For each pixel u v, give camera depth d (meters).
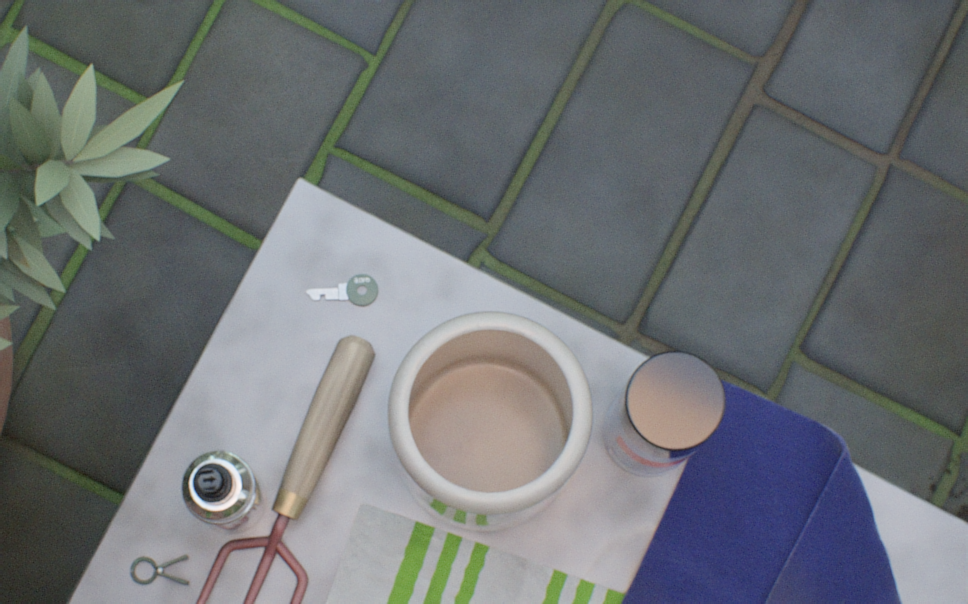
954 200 2.490
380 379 1.641
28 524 2.455
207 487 1.466
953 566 1.617
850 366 2.466
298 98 2.514
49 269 1.401
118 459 2.463
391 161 2.503
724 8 2.519
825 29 2.515
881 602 1.596
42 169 1.159
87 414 2.470
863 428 2.455
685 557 1.614
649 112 2.505
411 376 1.438
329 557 1.624
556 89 2.513
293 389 1.641
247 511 1.530
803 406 2.459
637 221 2.489
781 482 1.622
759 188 2.492
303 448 1.606
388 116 2.508
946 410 2.456
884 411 2.460
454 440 1.621
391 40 2.527
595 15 2.524
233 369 1.643
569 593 1.616
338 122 2.515
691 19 2.522
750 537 1.617
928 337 2.467
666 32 2.519
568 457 1.430
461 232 2.493
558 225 2.490
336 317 1.647
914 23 2.514
